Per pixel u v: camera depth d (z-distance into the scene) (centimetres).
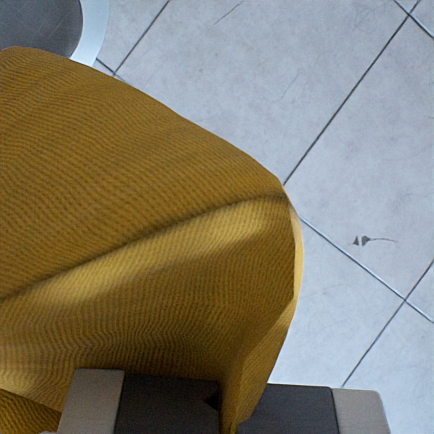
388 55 160.3
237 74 151.2
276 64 153.2
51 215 10.9
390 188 167.0
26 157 11.7
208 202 10.8
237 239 11.2
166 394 12.0
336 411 11.9
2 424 14.4
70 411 11.4
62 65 13.3
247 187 11.0
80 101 12.2
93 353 12.1
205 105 150.5
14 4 35.3
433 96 165.5
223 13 147.8
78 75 12.9
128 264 10.6
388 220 168.5
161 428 11.3
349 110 160.2
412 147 166.5
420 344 177.9
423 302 175.7
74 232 10.6
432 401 182.3
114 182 10.9
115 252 10.4
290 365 168.5
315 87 156.8
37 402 14.7
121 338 12.0
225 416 11.6
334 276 167.2
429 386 181.1
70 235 10.6
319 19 154.0
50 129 11.9
